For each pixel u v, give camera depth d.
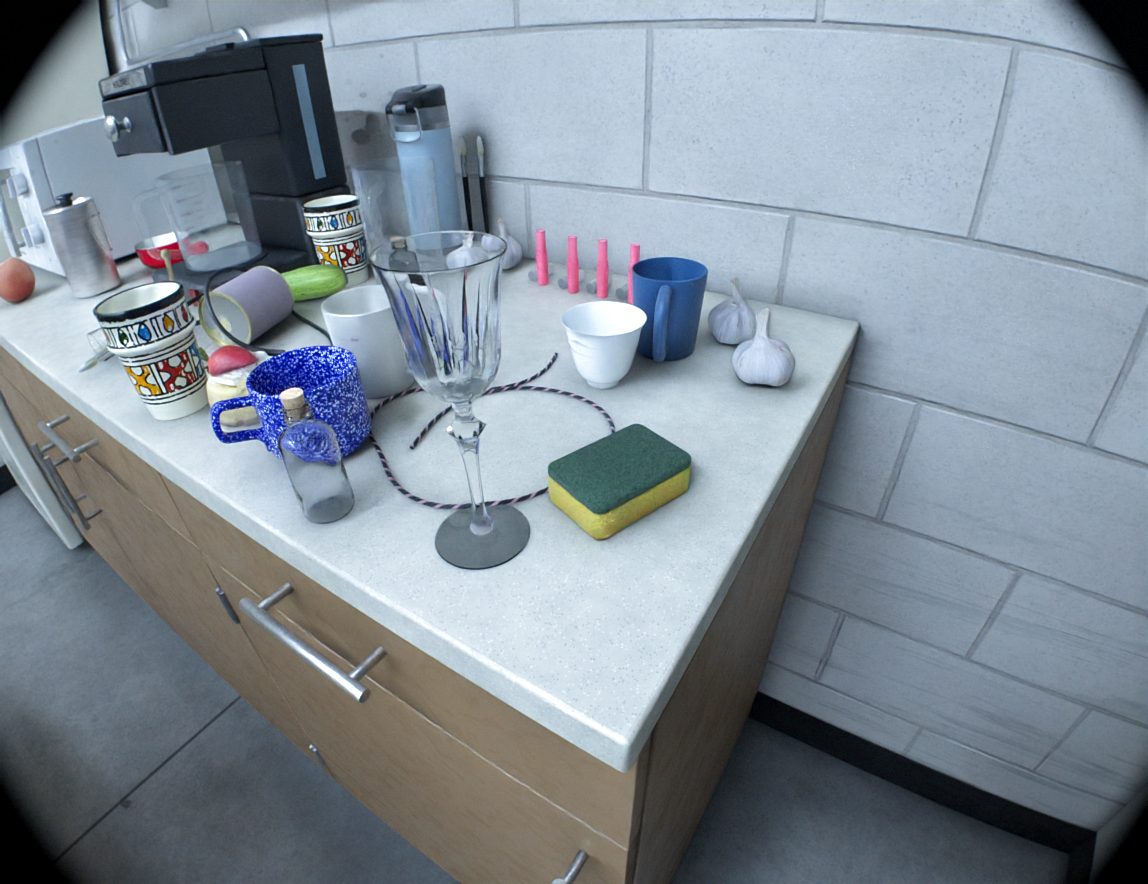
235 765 1.140
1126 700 0.733
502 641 0.338
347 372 0.461
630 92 0.718
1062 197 0.527
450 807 0.632
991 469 0.706
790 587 0.989
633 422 0.528
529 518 0.425
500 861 0.647
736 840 1.023
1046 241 0.555
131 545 1.016
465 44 0.803
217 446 0.511
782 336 0.673
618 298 0.781
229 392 0.519
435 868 0.993
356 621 0.469
